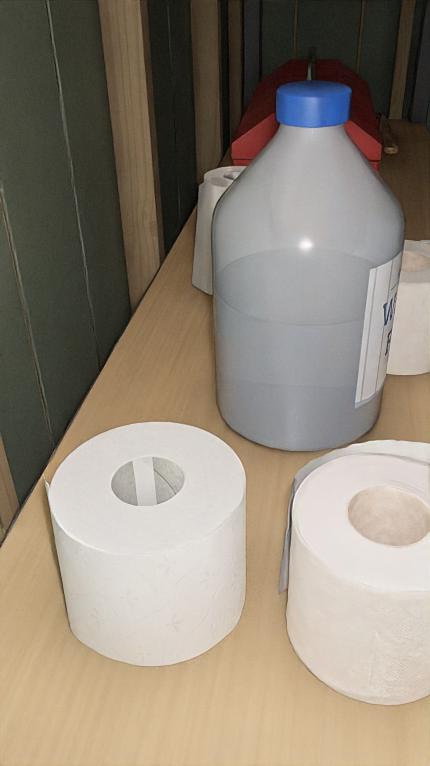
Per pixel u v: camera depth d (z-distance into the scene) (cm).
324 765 35.3
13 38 74.6
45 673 40.1
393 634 34.4
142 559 35.0
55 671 40.2
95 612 38.8
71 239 95.5
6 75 73.7
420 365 64.8
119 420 60.6
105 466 40.7
